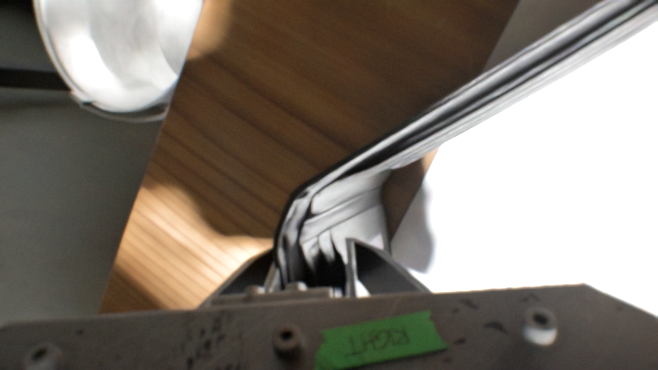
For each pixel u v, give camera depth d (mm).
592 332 65
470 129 135
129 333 72
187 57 240
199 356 67
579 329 66
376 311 71
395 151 118
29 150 684
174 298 272
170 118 251
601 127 166
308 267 130
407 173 200
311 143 217
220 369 65
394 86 196
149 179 265
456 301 72
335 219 153
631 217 166
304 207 124
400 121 197
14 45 1022
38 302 457
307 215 130
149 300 281
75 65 570
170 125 252
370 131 204
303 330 69
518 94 109
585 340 64
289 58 215
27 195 592
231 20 225
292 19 211
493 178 184
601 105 165
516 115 177
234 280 125
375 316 70
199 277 261
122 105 540
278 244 120
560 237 177
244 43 224
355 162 114
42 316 445
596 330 65
